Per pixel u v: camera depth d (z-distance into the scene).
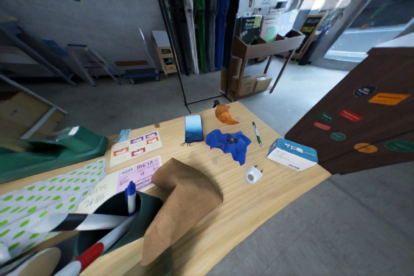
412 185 1.059
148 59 2.638
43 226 0.124
